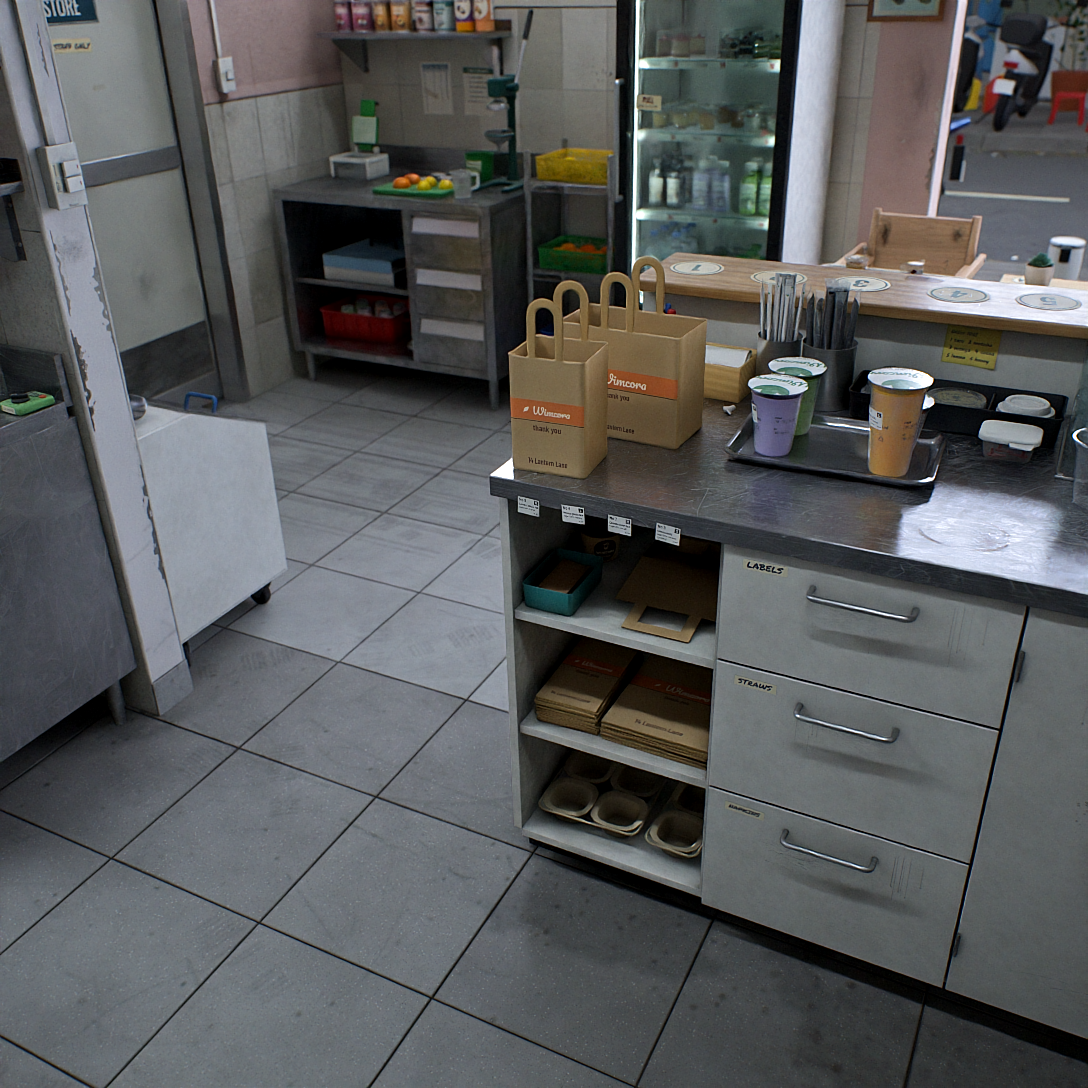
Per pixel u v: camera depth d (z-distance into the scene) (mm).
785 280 1985
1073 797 1567
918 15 3688
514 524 1873
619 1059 1827
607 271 4223
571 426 1730
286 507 3738
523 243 4362
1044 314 1913
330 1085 1796
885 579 1553
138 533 2521
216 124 4208
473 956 2025
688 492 1714
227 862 2251
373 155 4679
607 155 4023
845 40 3841
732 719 1790
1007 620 1496
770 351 2015
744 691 1754
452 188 4297
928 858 1731
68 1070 1831
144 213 4130
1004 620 1498
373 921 2103
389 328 4708
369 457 4107
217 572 2875
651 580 1977
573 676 2104
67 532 2361
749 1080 1788
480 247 4152
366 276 4560
